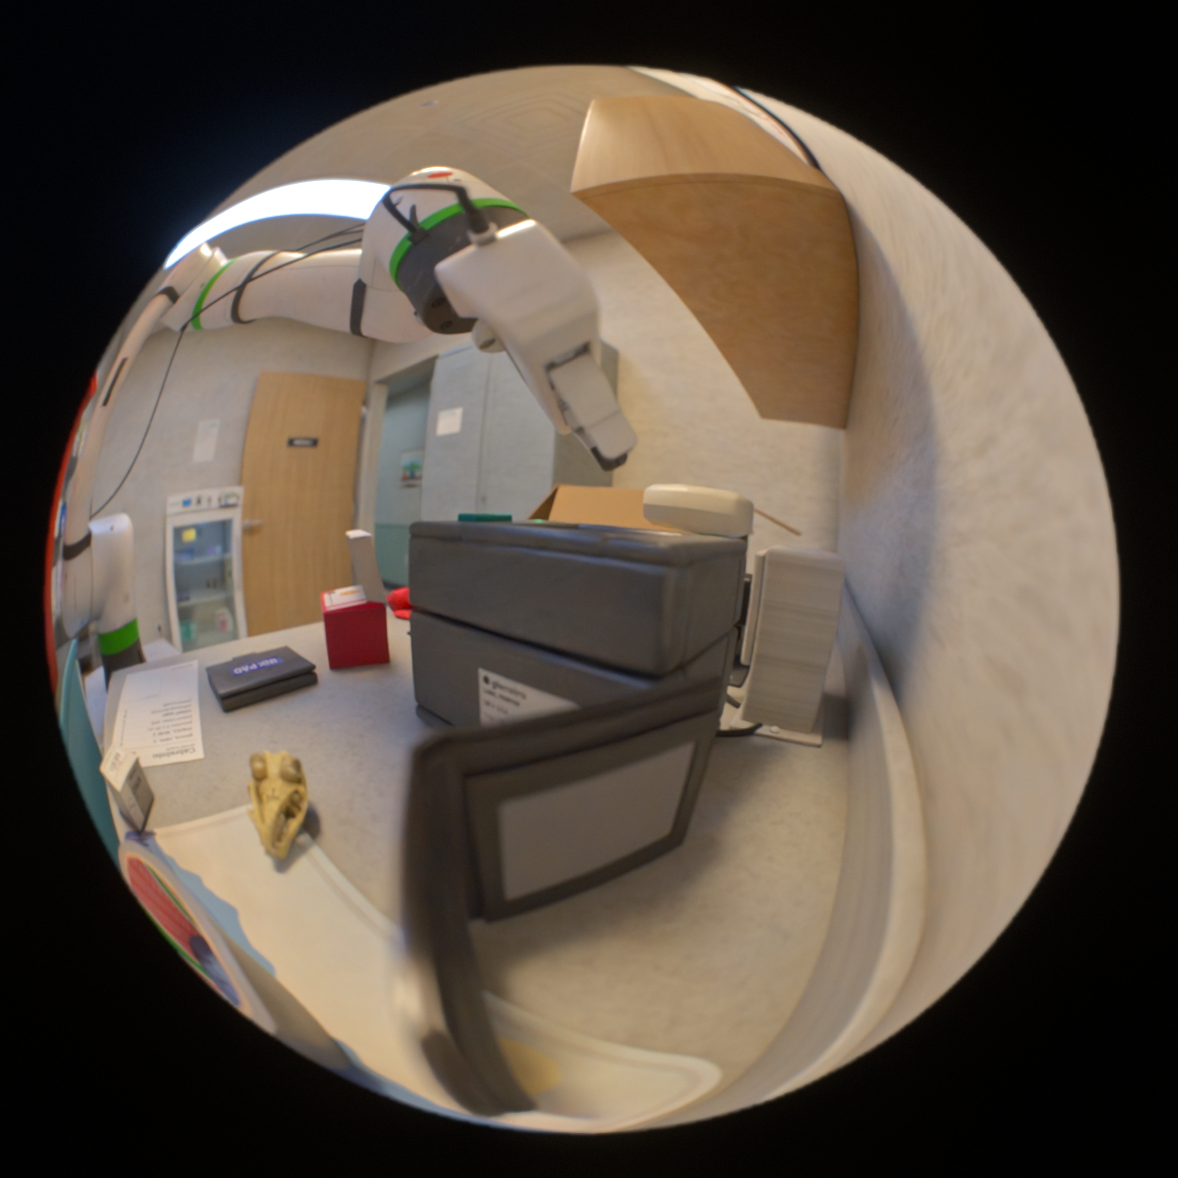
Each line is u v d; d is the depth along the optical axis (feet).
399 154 1.506
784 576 0.890
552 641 0.640
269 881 0.309
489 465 5.086
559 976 0.309
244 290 0.596
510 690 0.706
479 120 1.053
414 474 14.944
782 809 0.637
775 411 3.029
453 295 0.484
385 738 0.817
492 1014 0.223
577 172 0.664
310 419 7.287
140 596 4.178
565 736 0.395
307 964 0.190
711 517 1.253
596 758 0.409
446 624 0.790
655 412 5.315
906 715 0.605
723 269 1.098
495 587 0.693
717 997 0.249
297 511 7.627
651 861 0.535
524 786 0.366
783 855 0.511
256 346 5.526
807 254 0.784
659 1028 0.209
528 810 0.378
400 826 0.203
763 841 0.556
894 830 0.294
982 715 0.257
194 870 0.199
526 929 0.388
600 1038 0.197
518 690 0.695
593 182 0.655
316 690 0.974
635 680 0.576
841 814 0.584
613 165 0.601
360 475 9.155
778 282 1.073
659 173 0.553
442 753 0.321
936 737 0.402
